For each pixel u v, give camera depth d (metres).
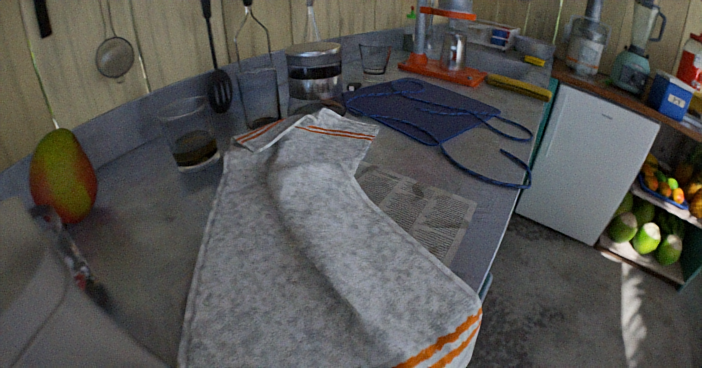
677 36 0.882
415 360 0.179
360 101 0.599
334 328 0.214
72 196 0.255
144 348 0.133
